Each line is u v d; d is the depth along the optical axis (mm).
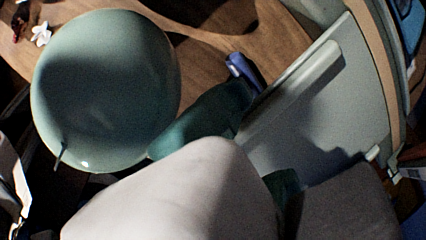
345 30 100
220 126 72
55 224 2447
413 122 1384
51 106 73
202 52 180
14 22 102
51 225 2553
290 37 172
